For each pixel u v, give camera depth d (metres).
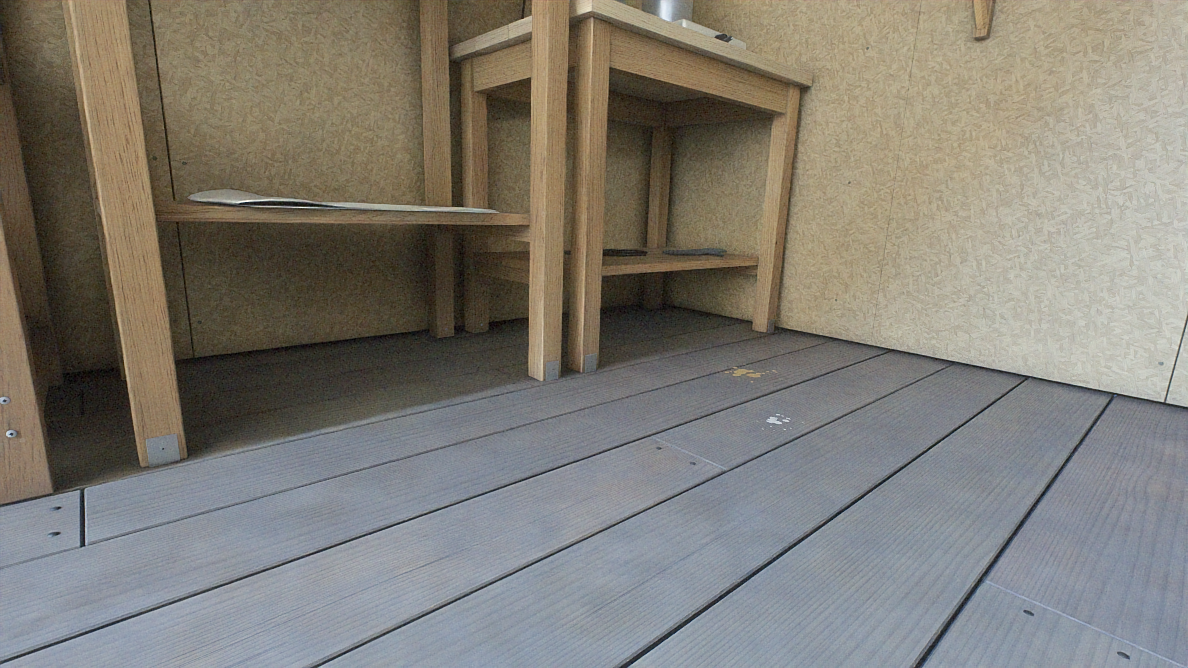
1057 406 0.996
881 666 0.403
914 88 1.250
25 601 0.436
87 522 0.542
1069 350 1.104
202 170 1.024
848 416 0.908
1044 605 0.475
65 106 0.892
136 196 0.603
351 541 0.529
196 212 0.678
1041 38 1.079
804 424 0.868
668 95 1.584
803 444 0.790
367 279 1.259
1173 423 0.933
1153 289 1.006
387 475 0.656
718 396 0.982
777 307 1.568
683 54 1.124
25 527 0.532
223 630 0.415
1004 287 1.171
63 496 0.588
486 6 1.325
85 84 0.561
